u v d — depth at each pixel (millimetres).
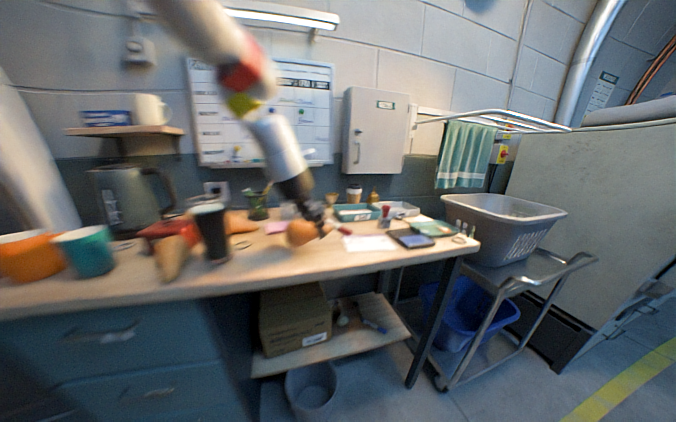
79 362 358
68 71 494
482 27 792
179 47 556
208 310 404
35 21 448
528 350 1009
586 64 934
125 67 532
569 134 791
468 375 789
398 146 820
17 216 412
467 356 674
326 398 832
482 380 879
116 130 479
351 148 768
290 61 647
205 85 608
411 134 893
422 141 927
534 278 623
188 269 390
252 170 767
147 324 372
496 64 879
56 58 478
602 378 835
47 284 312
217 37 182
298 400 821
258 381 806
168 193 579
